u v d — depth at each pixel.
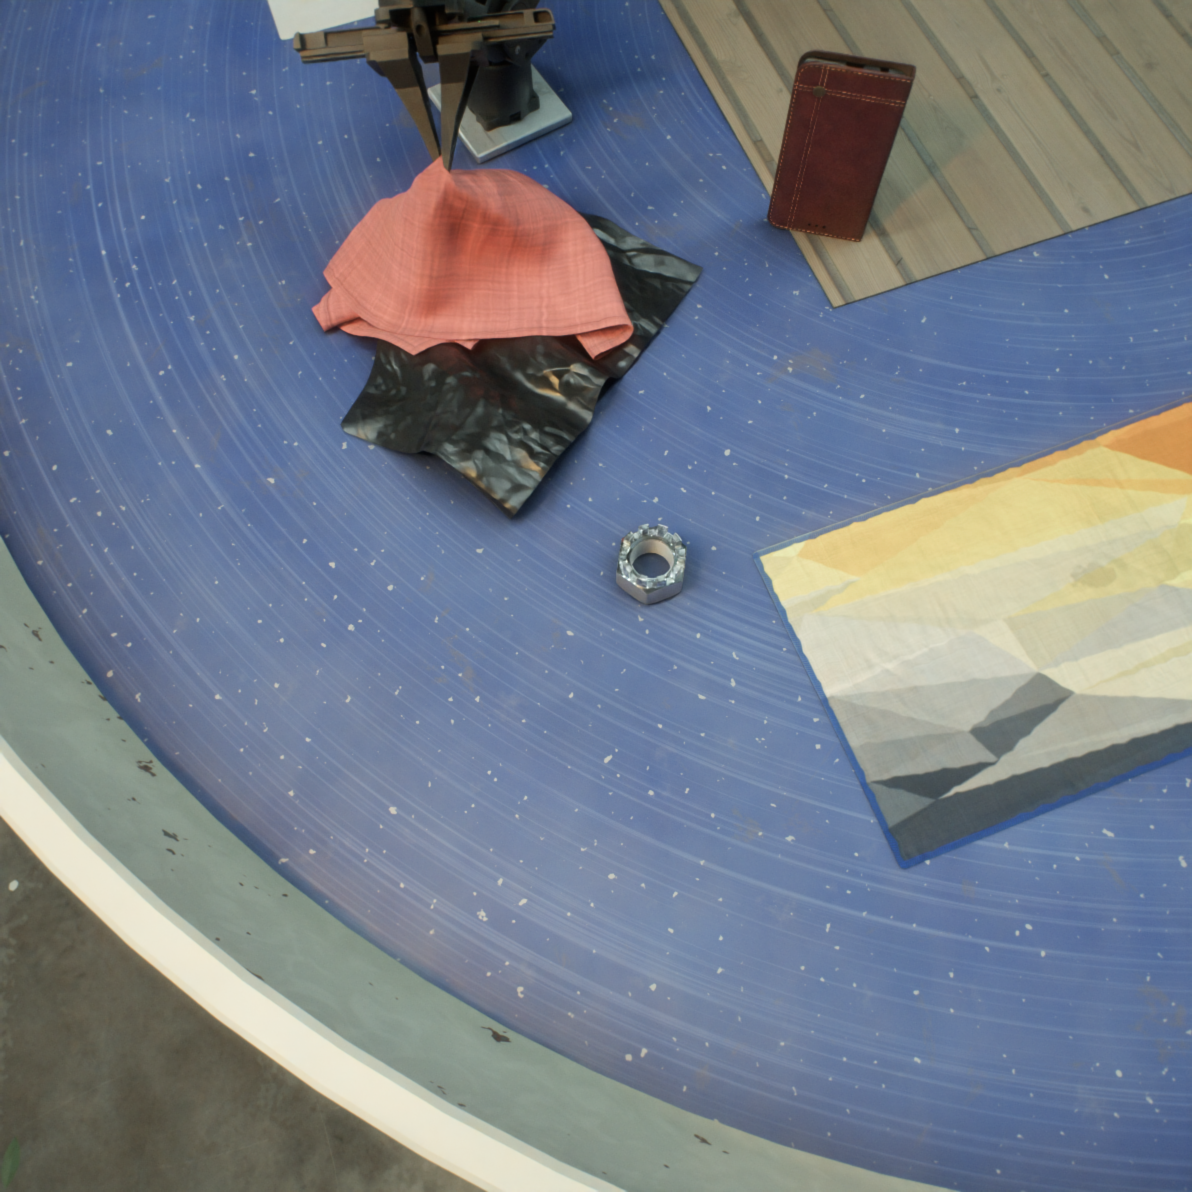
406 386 0.767
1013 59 0.905
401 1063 0.507
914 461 0.752
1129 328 0.795
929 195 0.846
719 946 0.624
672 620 0.706
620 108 0.890
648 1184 0.490
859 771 0.663
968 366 0.784
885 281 0.813
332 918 0.631
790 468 0.751
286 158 0.872
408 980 0.611
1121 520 0.731
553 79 0.904
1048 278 0.815
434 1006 0.598
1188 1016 0.606
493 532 0.734
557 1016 0.610
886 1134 0.584
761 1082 0.595
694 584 0.716
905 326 0.798
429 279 0.756
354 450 0.761
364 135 0.881
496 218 0.740
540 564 0.723
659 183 0.857
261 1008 0.502
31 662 0.657
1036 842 0.646
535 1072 0.572
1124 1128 0.584
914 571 0.717
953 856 0.643
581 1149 0.501
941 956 0.620
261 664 0.697
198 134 0.884
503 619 0.708
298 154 0.874
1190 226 0.833
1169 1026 0.604
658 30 0.926
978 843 0.646
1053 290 0.810
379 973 0.602
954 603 0.708
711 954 0.622
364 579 0.720
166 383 0.786
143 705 0.687
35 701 0.624
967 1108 0.588
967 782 0.660
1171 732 0.671
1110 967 0.617
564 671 0.693
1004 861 0.641
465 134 0.868
